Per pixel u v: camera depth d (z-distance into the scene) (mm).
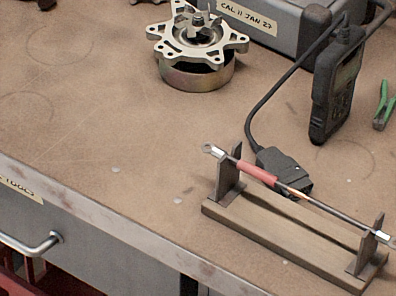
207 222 1108
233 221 1093
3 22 1333
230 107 1233
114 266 1218
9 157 1171
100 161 1166
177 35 1248
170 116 1220
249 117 1180
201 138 1196
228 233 1098
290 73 1158
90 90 1247
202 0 1323
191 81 1235
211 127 1209
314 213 1102
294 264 1072
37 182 1165
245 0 1277
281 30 1270
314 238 1078
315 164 1172
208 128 1207
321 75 1110
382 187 1150
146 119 1215
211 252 1080
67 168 1157
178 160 1170
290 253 1067
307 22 1231
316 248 1069
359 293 1039
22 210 1260
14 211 1272
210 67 1265
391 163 1176
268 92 1173
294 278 1059
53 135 1193
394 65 1295
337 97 1154
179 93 1248
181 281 1160
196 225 1105
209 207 1105
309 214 1101
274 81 1268
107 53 1295
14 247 1236
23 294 1679
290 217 1098
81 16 1345
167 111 1225
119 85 1255
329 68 1101
